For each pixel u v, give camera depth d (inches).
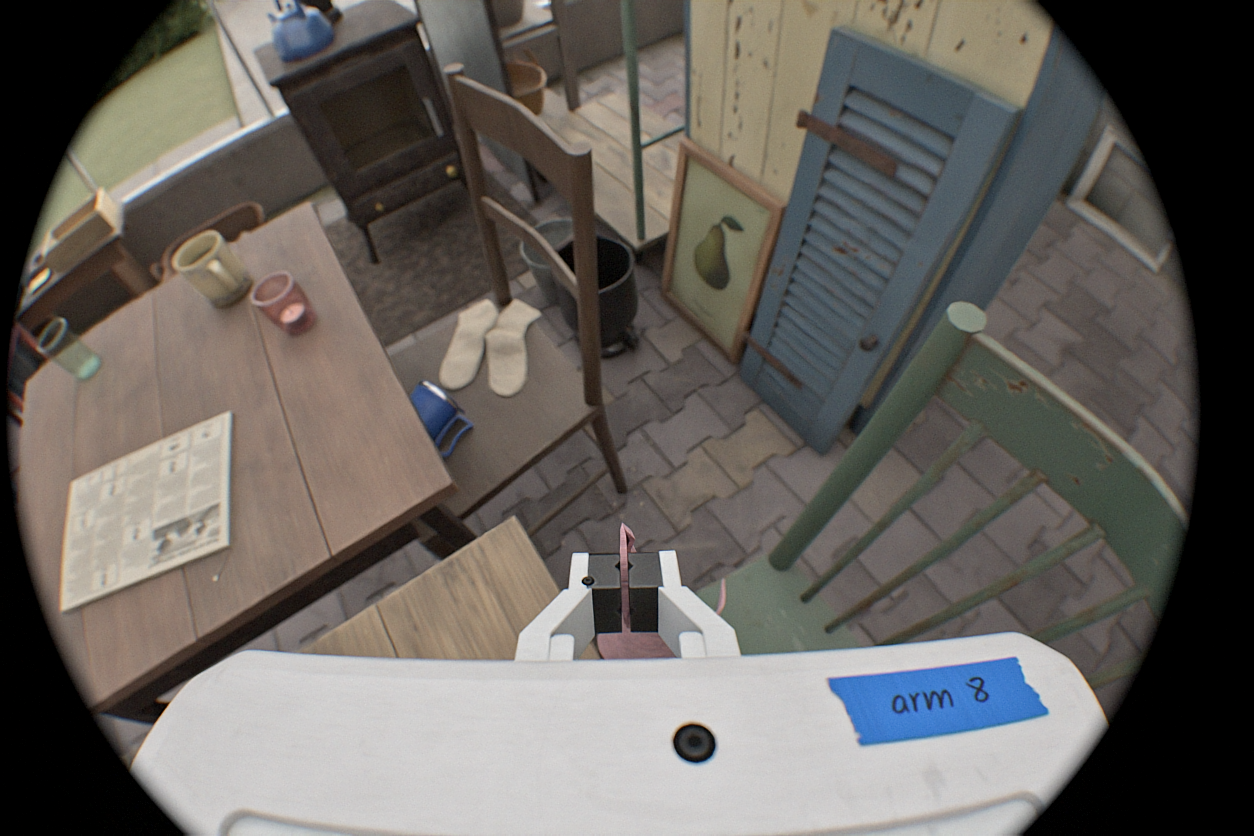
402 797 3.24
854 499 49.46
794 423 53.31
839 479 20.93
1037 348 55.86
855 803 3.06
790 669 4.08
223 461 24.21
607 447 42.96
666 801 3.19
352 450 24.05
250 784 3.23
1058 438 12.59
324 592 25.54
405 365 41.28
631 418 57.14
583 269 27.16
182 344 29.70
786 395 52.60
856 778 3.21
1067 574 42.79
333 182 63.78
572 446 56.15
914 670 3.93
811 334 44.91
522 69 86.90
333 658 4.37
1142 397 50.70
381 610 19.50
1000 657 3.94
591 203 24.23
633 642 9.73
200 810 2.95
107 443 26.27
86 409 28.00
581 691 4.01
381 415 24.93
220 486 23.45
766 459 52.88
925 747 3.34
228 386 27.27
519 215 78.10
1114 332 55.67
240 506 23.10
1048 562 14.26
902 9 25.60
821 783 3.21
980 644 4.11
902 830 2.92
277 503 22.97
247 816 3.08
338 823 3.05
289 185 86.74
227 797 3.11
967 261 32.27
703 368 59.61
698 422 55.93
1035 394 12.55
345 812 3.12
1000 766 3.10
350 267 76.51
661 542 49.50
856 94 30.61
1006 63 22.56
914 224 31.66
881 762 3.29
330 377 26.64
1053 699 3.48
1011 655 3.94
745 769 3.36
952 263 32.42
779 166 41.43
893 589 21.40
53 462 26.13
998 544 45.28
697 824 3.04
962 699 3.63
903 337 39.84
